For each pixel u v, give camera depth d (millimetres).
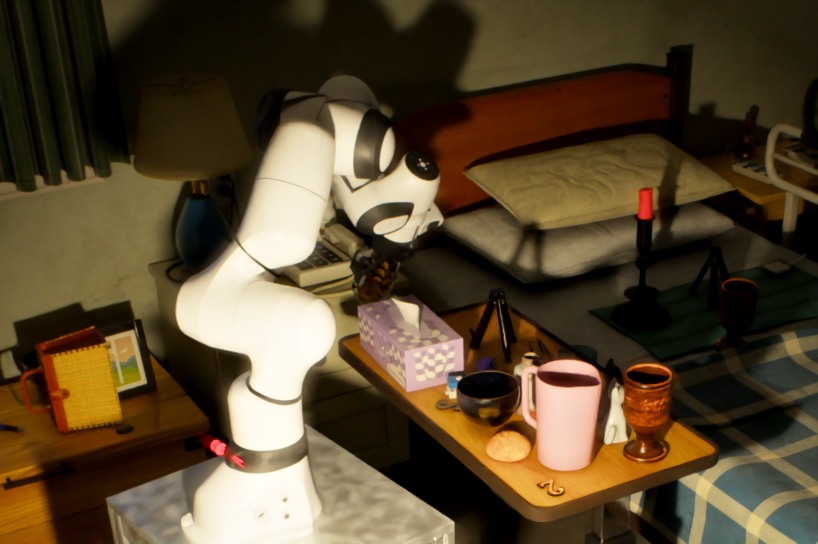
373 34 3451
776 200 3867
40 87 2973
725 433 2775
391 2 3435
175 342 3456
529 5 3628
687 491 2714
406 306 2629
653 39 3868
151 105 3049
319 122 2093
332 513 2229
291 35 3349
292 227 2016
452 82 3623
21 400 3228
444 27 3537
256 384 2050
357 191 2501
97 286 3406
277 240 2014
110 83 3112
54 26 2930
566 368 2345
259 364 2030
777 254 3567
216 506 2131
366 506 2244
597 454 2394
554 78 3769
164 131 3052
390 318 2675
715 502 2642
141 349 3203
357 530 2186
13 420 3147
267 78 3370
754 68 4092
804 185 3911
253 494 2130
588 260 3392
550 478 2331
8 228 3232
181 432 3116
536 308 3322
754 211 3907
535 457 2390
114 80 3097
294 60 3382
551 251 3356
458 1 3523
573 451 2323
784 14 4052
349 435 3474
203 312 2030
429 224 2662
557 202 3344
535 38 3682
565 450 2321
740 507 2585
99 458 3045
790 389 2911
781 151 4161
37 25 2997
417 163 2511
